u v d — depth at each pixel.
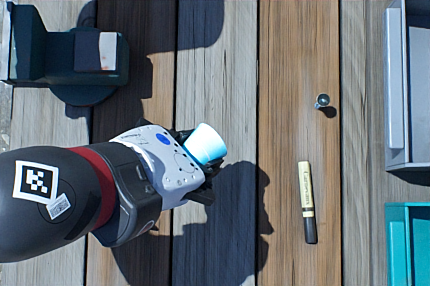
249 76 0.897
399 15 0.420
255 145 0.886
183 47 0.905
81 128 0.892
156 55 0.904
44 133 0.892
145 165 0.576
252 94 0.894
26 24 0.761
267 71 0.898
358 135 0.884
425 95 0.461
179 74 0.900
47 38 0.819
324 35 0.903
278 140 0.885
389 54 0.417
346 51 0.900
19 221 0.415
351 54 0.899
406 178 0.457
